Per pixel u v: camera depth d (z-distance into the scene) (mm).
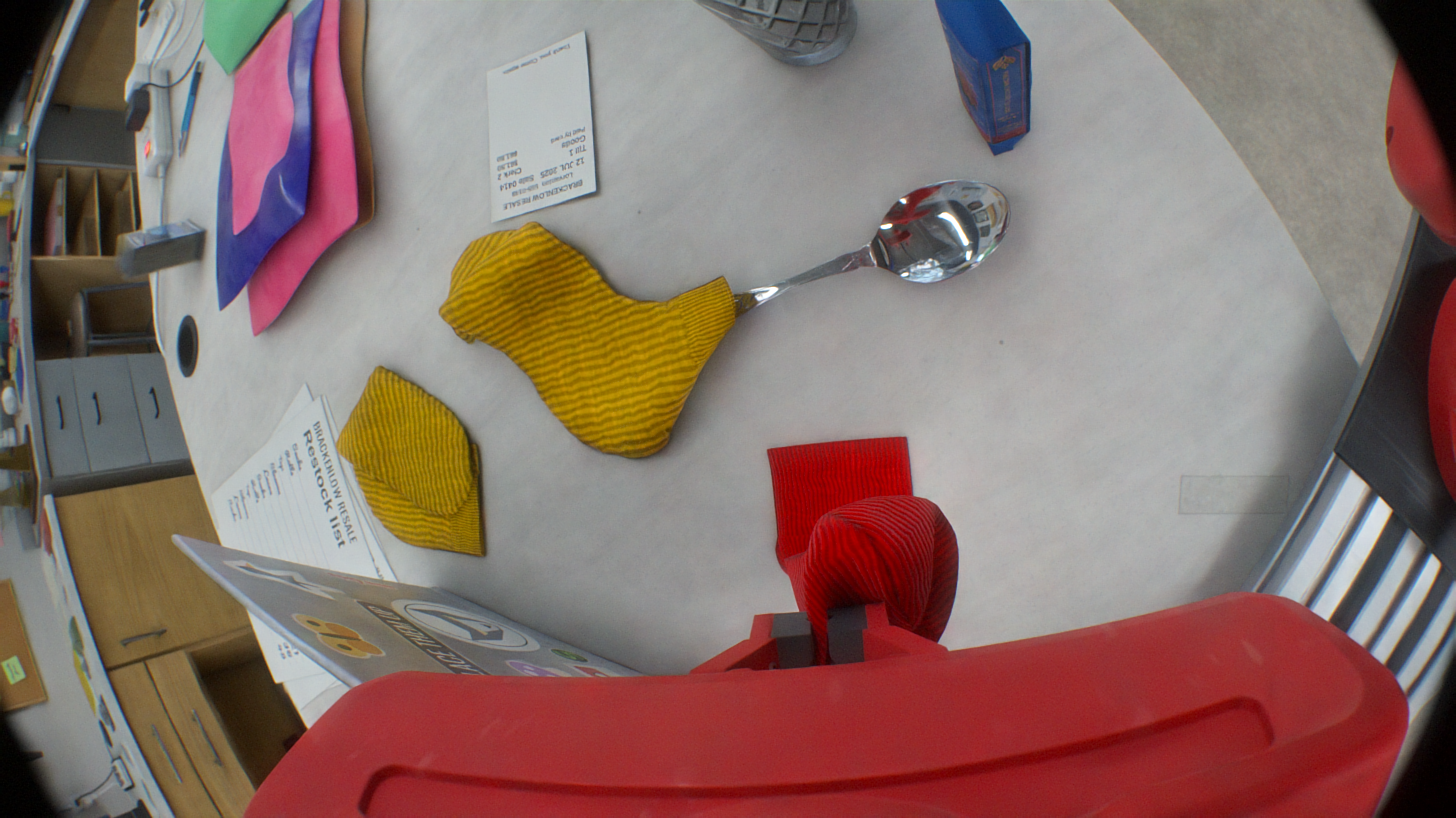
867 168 327
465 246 430
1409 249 198
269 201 435
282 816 81
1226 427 266
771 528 363
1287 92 839
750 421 363
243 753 1728
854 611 167
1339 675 65
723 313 343
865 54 320
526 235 377
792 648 159
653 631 397
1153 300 277
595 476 403
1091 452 296
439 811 91
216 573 244
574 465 408
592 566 410
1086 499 298
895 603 164
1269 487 257
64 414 1387
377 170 464
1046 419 304
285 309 524
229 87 575
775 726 106
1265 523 259
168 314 649
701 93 357
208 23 496
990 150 301
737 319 361
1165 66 258
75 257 1613
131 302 2026
